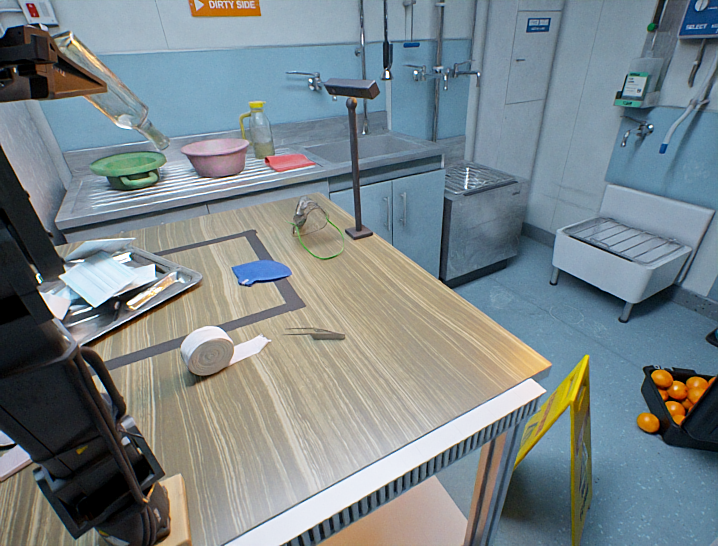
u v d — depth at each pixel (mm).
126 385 598
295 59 1856
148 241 1056
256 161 1742
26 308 200
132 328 722
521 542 1178
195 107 1735
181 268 880
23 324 199
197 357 580
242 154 1539
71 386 255
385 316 725
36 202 1207
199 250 996
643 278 1873
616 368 1777
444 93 2365
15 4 1331
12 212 169
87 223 1224
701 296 2068
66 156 1572
